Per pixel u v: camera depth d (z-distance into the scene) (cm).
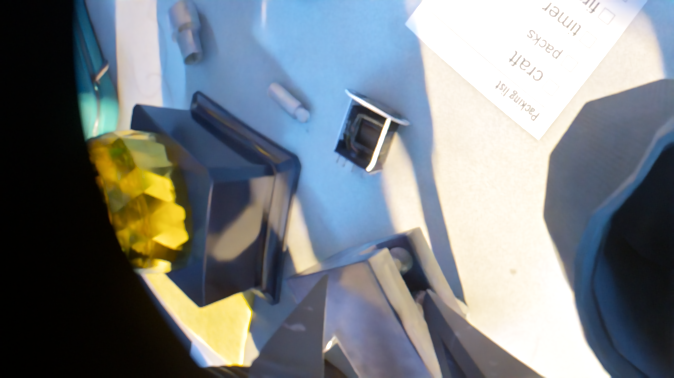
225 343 21.7
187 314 21.9
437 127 26.0
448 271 24.4
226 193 18.7
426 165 25.6
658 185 23.6
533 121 26.0
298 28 27.0
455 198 25.3
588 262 9.2
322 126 25.8
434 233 24.8
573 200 11.0
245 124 25.2
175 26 23.8
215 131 23.2
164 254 13.9
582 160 11.7
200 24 26.2
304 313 10.0
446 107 26.2
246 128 25.1
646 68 26.7
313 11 27.2
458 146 25.8
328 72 26.5
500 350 12.3
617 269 17.5
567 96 26.4
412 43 26.9
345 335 13.1
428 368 13.0
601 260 16.7
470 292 24.2
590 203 10.3
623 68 26.7
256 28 26.9
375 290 13.5
